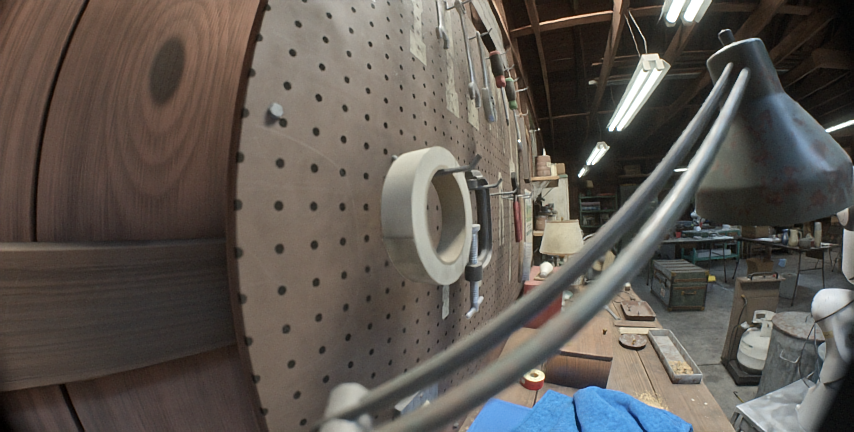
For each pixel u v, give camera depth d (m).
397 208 0.160
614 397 0.349
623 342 0.624
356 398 0.066
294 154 0.144
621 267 0.056
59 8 0.058
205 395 0.158
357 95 0.193
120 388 0.097
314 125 0.157
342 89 0.179
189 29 0.162
